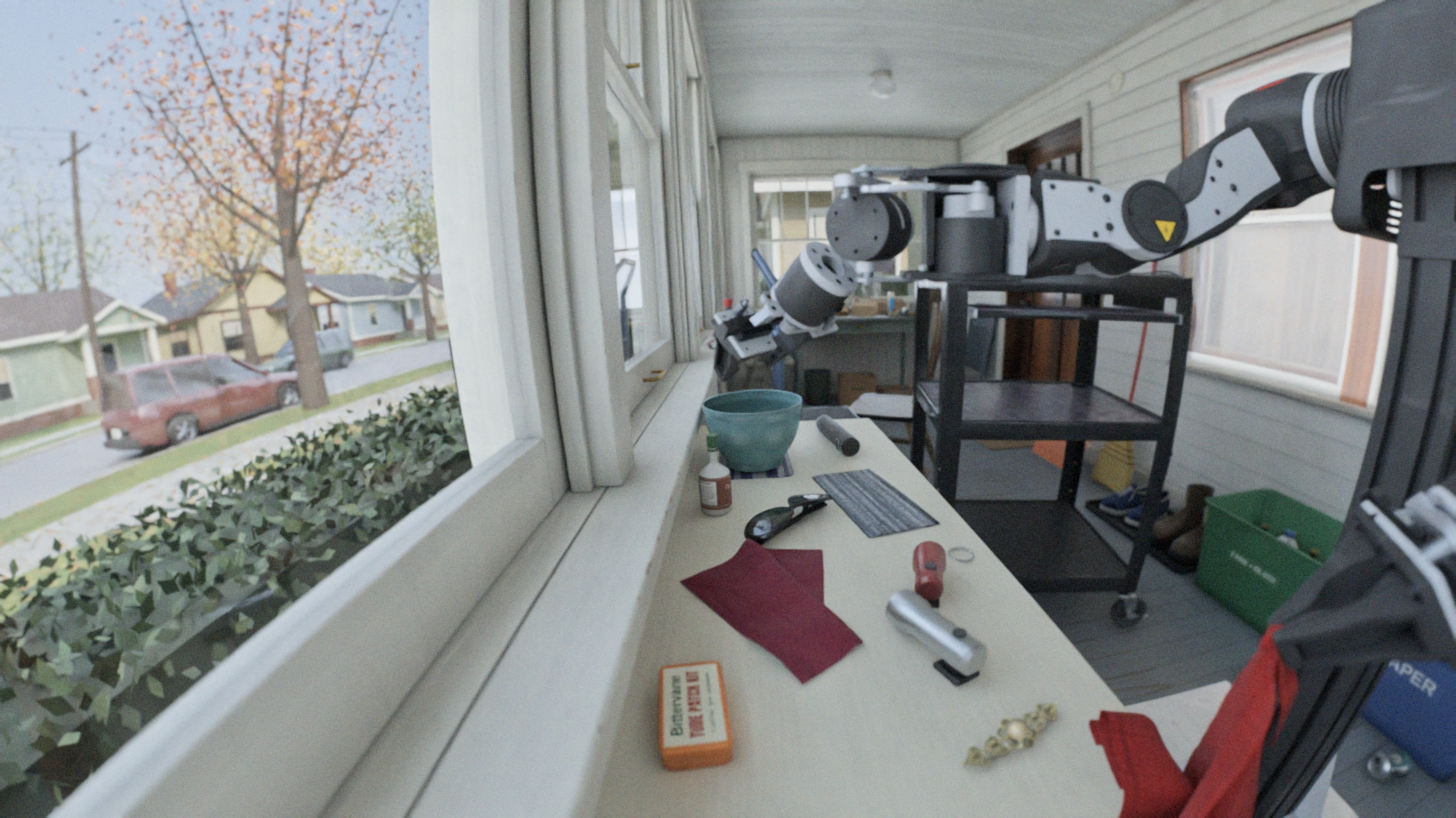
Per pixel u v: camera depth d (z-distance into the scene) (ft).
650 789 0.860
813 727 1.003
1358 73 0.564
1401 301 0.631
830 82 9.174
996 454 9.220
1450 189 0.465
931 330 14.342
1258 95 0.866
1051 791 0.756
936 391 5.125
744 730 1.007
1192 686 3.223
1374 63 0.518
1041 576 4.220
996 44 6.981
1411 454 0.626
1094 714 0.910
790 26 6.830
